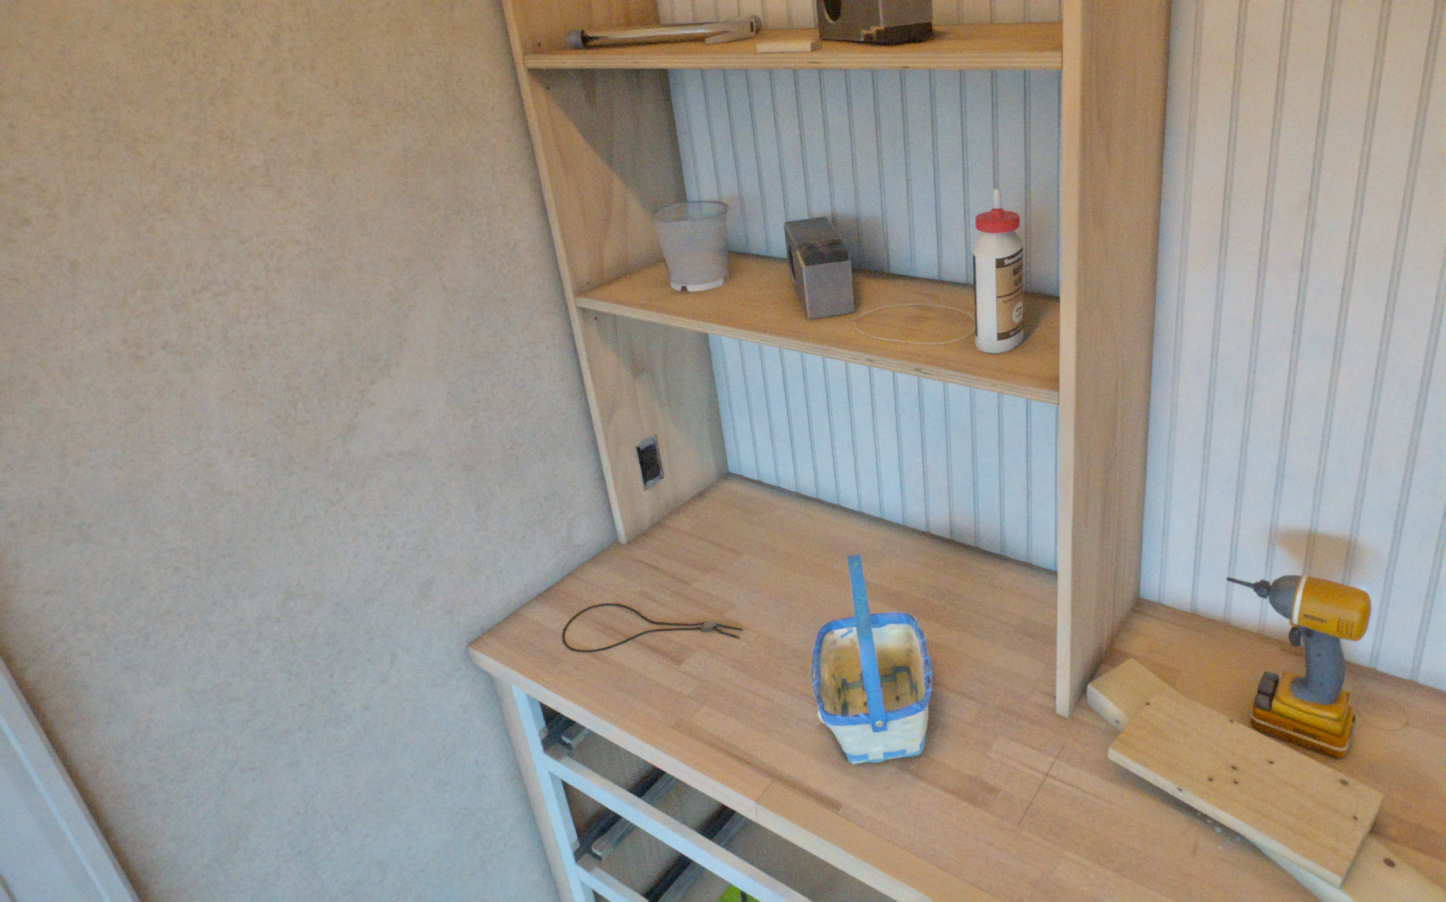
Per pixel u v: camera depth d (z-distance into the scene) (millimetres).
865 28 1148
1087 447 1178
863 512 1821
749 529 1799
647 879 1934
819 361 1734
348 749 1410
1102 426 1215
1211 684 1347
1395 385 1187
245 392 1207
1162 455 1410
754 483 1952
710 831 2056
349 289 1296
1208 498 1394
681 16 1607
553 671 1480
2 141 972
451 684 1544
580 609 1616
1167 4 1151
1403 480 1228
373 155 1293
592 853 1737
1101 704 1299
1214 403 1332
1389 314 1161
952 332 1309
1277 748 1166
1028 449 1547
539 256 1548
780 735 1323
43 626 1070
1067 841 1135
